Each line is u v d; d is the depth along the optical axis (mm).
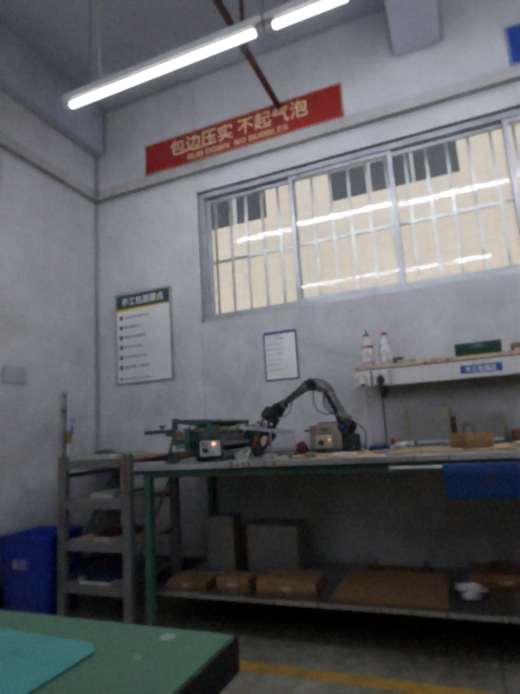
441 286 2857
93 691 297
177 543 2938
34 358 3210
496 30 2937
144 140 3890
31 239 3311
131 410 3584
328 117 3285
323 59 3365
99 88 2680
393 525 2780
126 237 3825
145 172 3835
